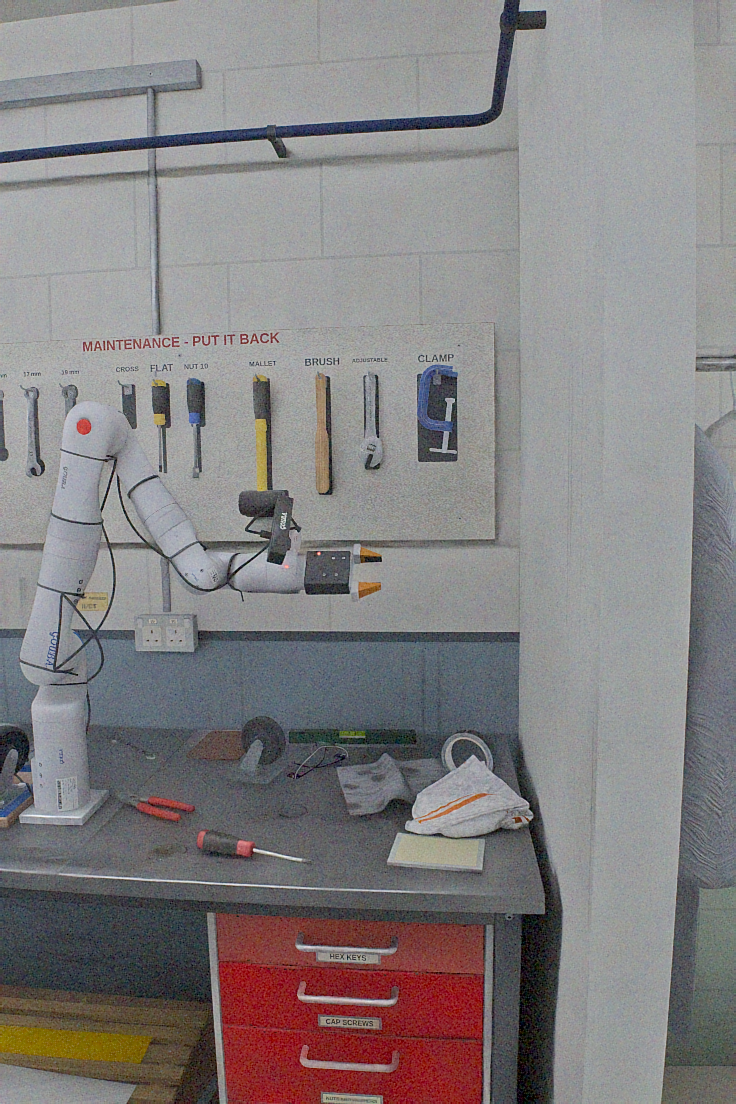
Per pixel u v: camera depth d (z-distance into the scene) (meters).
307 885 1.104
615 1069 0.893
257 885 1.106
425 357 1.658
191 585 1.244
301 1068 1.182
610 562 0.828
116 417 1.257
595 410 0.858
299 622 1.776
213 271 1.707
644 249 0.789
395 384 1.671
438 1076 1.160
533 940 1.438
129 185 1.704
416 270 1.664
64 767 1.313
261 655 1.793
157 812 1.334
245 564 1.257
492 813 1.262
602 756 0.852
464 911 1.078
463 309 1.663
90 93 1.660
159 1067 1.568
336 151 1.652
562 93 1.029
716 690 0.943
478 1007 1.141
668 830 0.854
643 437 0.811
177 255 1.711
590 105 0.842
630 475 0.816
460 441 1.670
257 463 1.671
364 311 1.684
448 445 1.674
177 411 1.725
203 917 1.884
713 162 1.577
